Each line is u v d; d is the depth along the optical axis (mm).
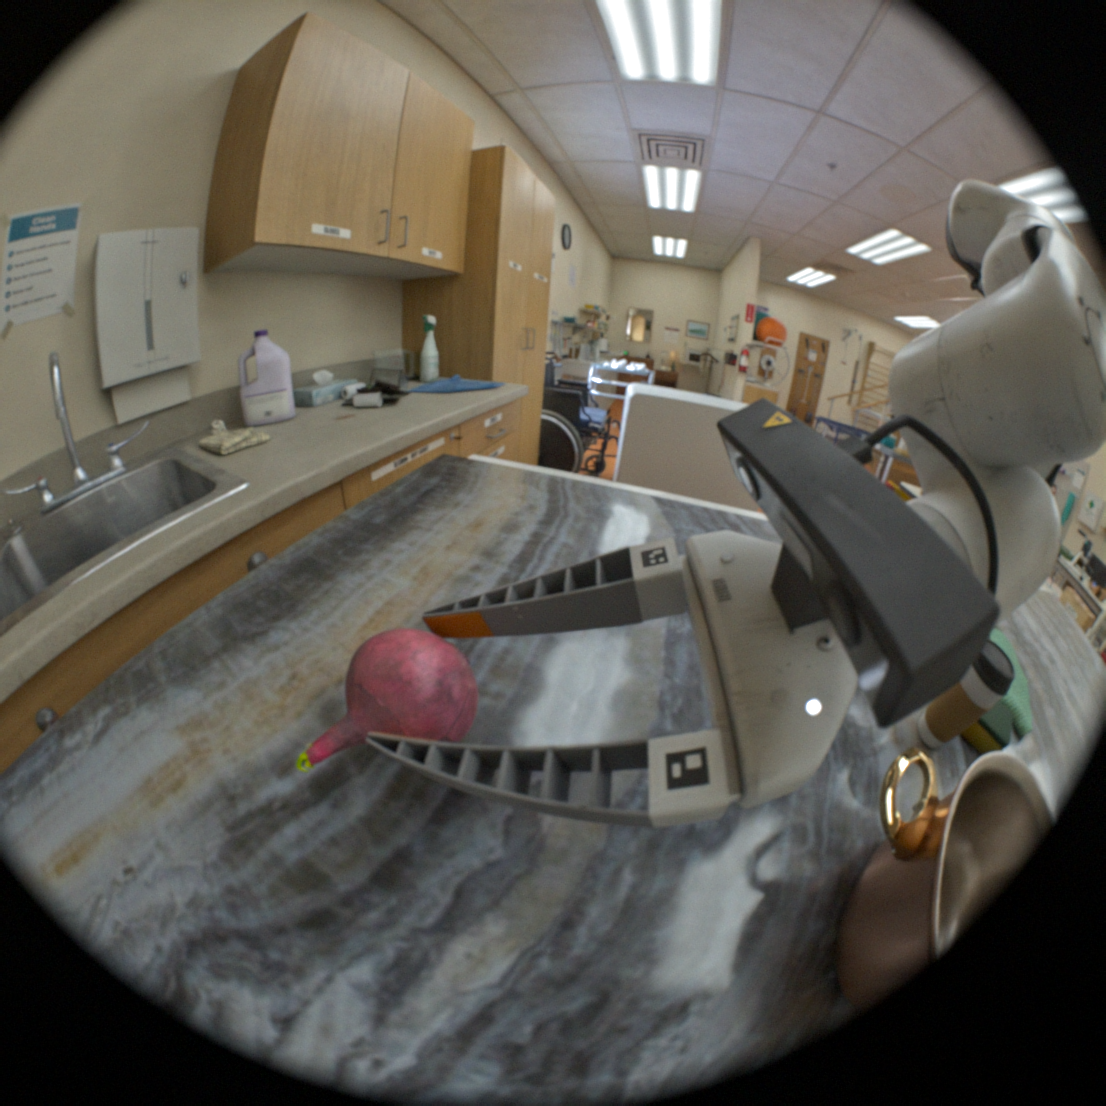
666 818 66
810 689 71
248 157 418
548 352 3275
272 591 313
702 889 96
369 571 364
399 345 1514
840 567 54
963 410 64
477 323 1356
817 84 466
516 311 1484
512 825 150
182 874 55
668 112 1262
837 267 2838
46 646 124
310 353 1079
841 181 1192
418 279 1363
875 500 56
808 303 4723
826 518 64
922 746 117
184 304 543
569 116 1533
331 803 145
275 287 855
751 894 81
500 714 226
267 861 94
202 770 131
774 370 5567
